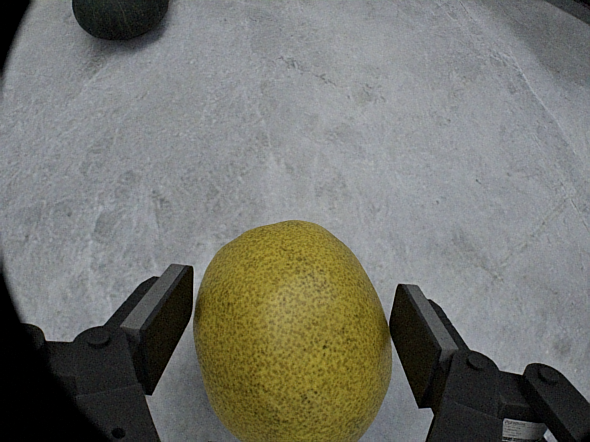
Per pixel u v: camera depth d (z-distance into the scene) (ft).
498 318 0.564
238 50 0.768
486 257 0.618
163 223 0.549
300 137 0.679
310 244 0.365
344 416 0.290
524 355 0.538
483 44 0.941
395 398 0.479
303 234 0.378
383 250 0.592
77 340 0.193
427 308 0.327
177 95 0.679
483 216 0.660
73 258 0.492
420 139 0.728
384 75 0.806
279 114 0.698
